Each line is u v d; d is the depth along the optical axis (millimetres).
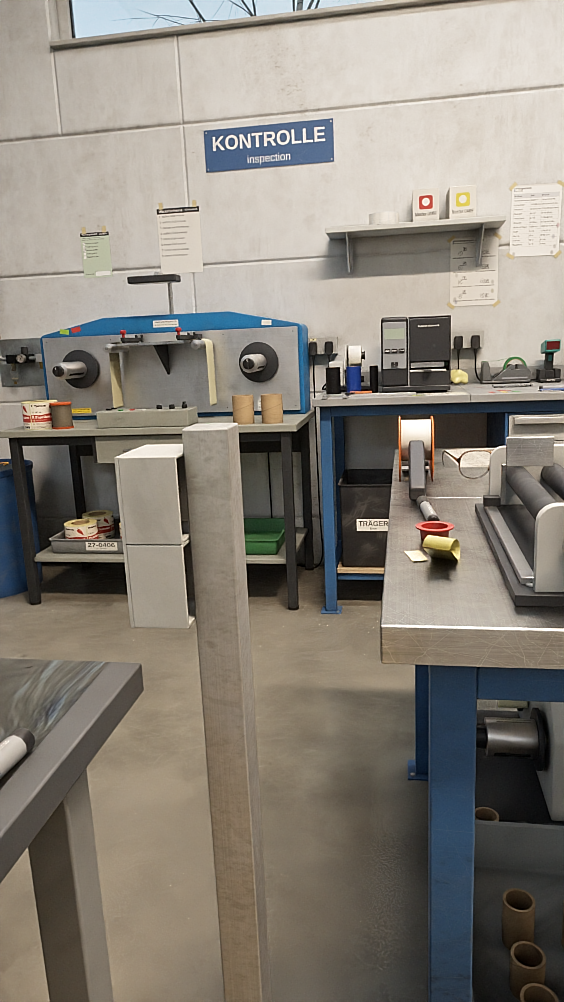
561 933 1112
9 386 3655
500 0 2926
